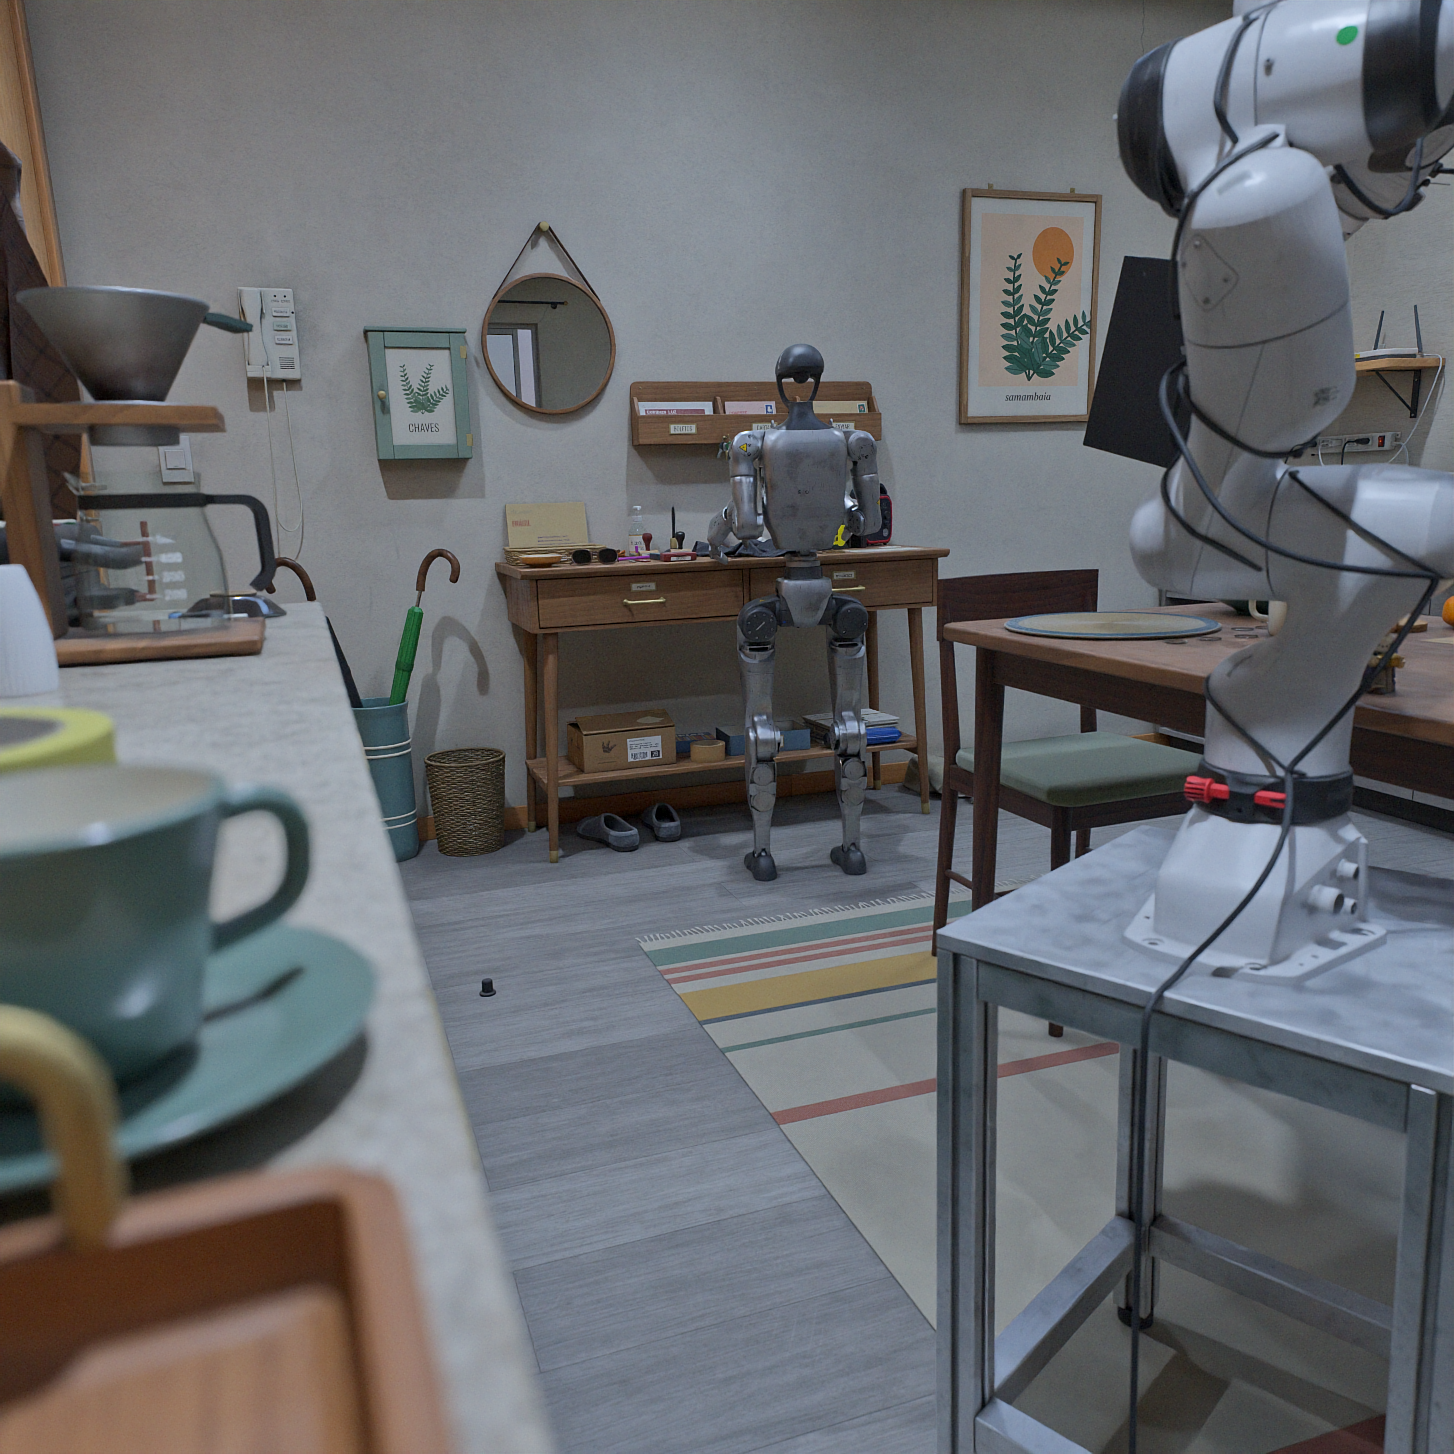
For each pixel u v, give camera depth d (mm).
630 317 3418
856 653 3011
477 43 3163
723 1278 1519
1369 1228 1586
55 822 247
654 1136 1851
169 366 864
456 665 3426
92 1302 154
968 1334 1089
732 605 3252
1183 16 3838
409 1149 207
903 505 3812
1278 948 930
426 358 3192
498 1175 1761
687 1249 1578
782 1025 2206
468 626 3418
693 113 3379
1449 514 882
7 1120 210
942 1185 1081
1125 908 1080
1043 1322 1223
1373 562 903
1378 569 882
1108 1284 1309
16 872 194
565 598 3094
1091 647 1706
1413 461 3762
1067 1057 2058
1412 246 3707
